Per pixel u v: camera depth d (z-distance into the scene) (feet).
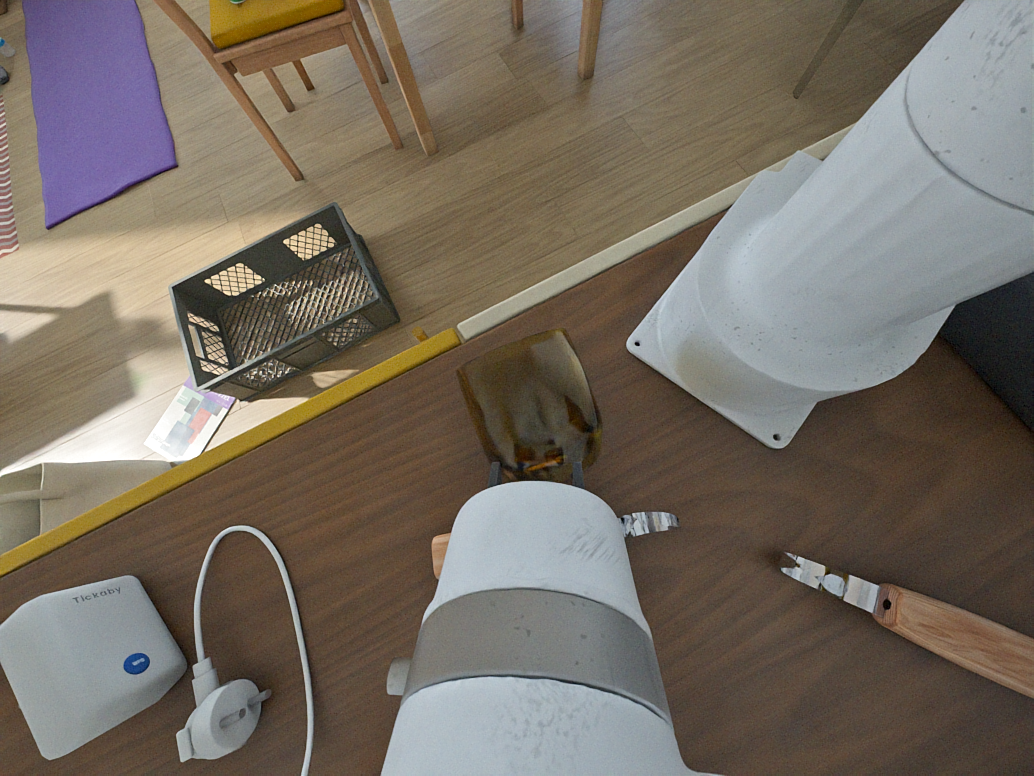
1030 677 0.623
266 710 0.790
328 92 4.968
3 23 6.227
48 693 0.652
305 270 4.236
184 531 0.911
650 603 0.764
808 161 0.711
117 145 5.118
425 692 0.288
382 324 3.858
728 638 0.734
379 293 3.512
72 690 0.655
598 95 4.459
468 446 0.889
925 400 0.807
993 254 0.358
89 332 4.363
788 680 0.707
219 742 0.691
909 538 0.745
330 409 0.963
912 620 0.638
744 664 0.721
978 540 0.732
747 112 4.166
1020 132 0.285
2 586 0.925
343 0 3.271
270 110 4.999
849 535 0.758
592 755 0.234
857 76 4.133
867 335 0.548
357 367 3.870
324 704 0.781
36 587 0.915
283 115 4.947
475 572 0.393
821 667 0.707
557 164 4.263
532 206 4.151
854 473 0.786
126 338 4.283
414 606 0.811
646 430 0.854
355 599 0.828
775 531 0.774
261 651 0.821
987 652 0.629
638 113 4.326
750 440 0.825
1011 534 0.729
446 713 0.262
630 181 4.098
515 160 4.342
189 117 5.136
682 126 4.212
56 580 0.914
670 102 4.317
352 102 4.872
